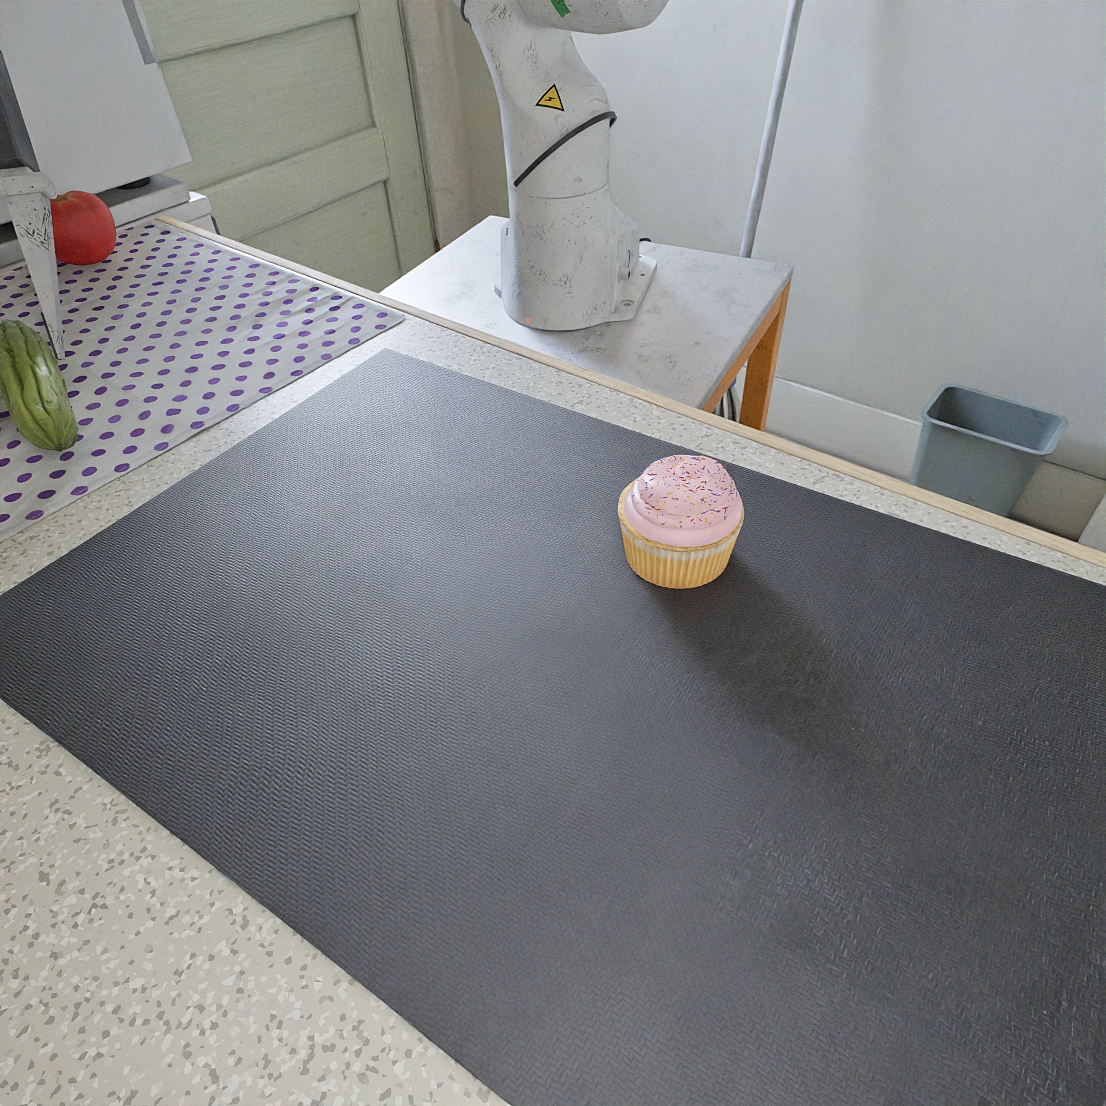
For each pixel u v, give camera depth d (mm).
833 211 1617
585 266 868
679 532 366
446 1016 260
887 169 1512
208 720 348
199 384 555
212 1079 252
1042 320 1498
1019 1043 248
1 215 814
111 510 459
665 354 856
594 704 345
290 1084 250
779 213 1688
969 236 1492
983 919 275
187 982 273
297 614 391
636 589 394
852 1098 240
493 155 2070
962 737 326
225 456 490
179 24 1468
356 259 2011
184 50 1491
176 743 340
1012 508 1580
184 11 1466
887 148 1492
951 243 1518
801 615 377
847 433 1872
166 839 311
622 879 289
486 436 494
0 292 674
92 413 533
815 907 280
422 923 281
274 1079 251
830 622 373
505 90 771
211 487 468
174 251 724
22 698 361
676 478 373
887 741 326
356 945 277
